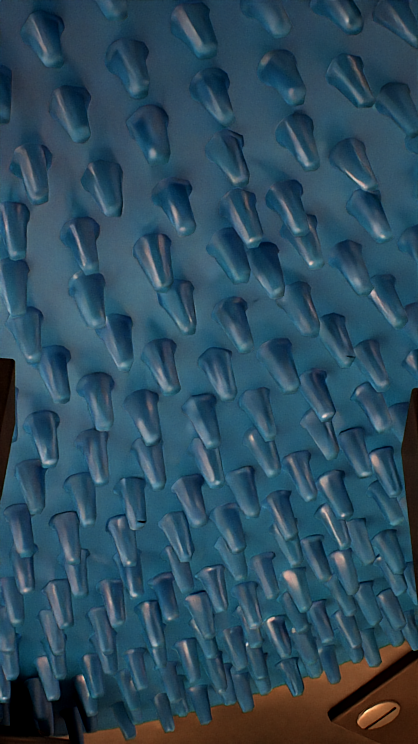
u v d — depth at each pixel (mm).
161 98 206
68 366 235
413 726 452
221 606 289
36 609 288
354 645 330
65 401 229
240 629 320
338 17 198
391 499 285
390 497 275
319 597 321
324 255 234
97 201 207
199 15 196
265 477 272
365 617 322
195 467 263
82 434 248
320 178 223
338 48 209
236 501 275
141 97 196
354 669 427
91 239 214
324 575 291
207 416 247
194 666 315
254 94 210
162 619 305
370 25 208
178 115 208
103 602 292
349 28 198
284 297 236
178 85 205
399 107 213
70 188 212
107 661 300
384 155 224
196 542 282
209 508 274
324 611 322
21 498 257
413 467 181
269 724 434
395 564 301
